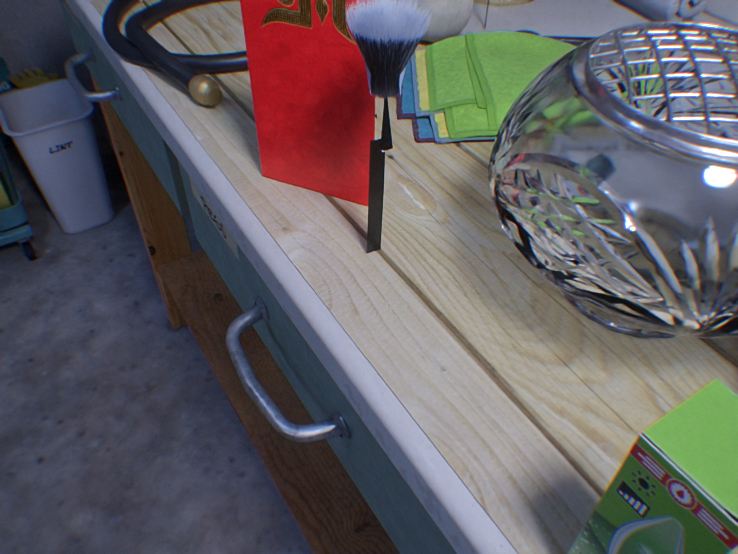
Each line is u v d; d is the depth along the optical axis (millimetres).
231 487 1242
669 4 619
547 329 355
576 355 342
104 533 1175
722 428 185
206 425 1343
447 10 571
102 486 1242
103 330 1531
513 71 532
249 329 1253
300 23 361
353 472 460
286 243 407
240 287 563
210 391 1405
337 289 378
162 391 1404
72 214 1736
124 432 1330
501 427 310
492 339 350
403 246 405
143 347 1494
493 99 498
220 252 582
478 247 405
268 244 409
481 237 412
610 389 326
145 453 1295
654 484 188
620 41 310
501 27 648
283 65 386
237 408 1122
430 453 302
